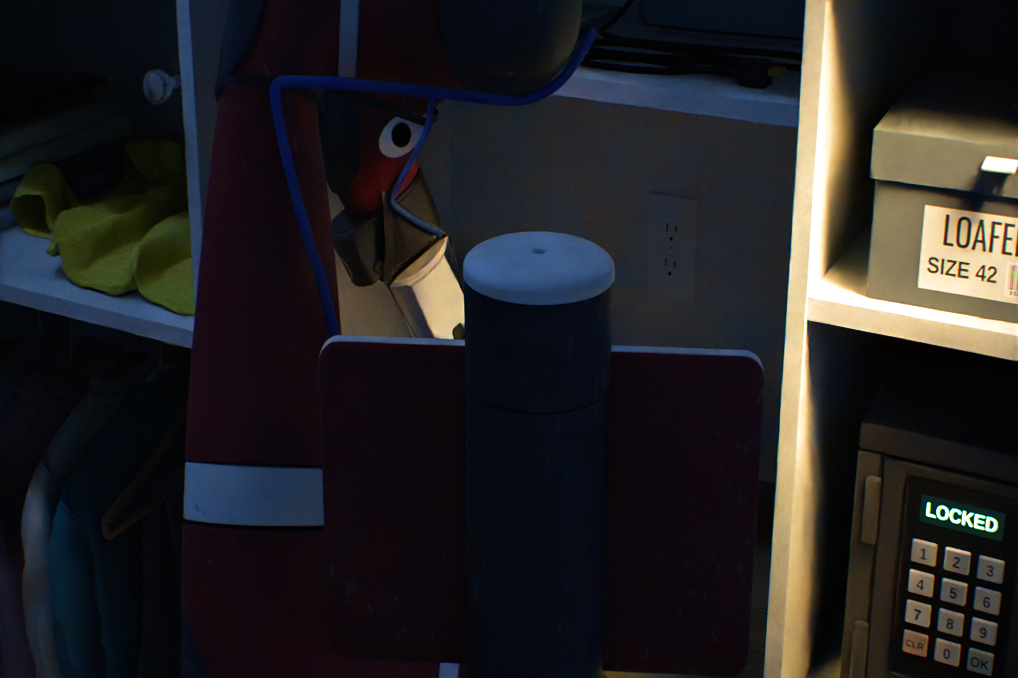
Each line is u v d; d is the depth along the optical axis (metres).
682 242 1.833
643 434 0.768
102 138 1.986
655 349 0.765
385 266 1.356
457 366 0.767
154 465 1.870
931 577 1.249
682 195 1.823
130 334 2.361
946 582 1.243
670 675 1.487
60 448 1.874
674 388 0.760
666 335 1.884
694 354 0.761
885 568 1.280
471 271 0.713
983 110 1.210
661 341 1.890
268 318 0.874
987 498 1.211
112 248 1.718
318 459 0.888
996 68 1.368
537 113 1.894
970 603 1.241
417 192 1.356
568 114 1.872
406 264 1.392
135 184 2.019
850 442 1.450
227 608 0.865
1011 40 1.585
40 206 1.871
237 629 0.862
